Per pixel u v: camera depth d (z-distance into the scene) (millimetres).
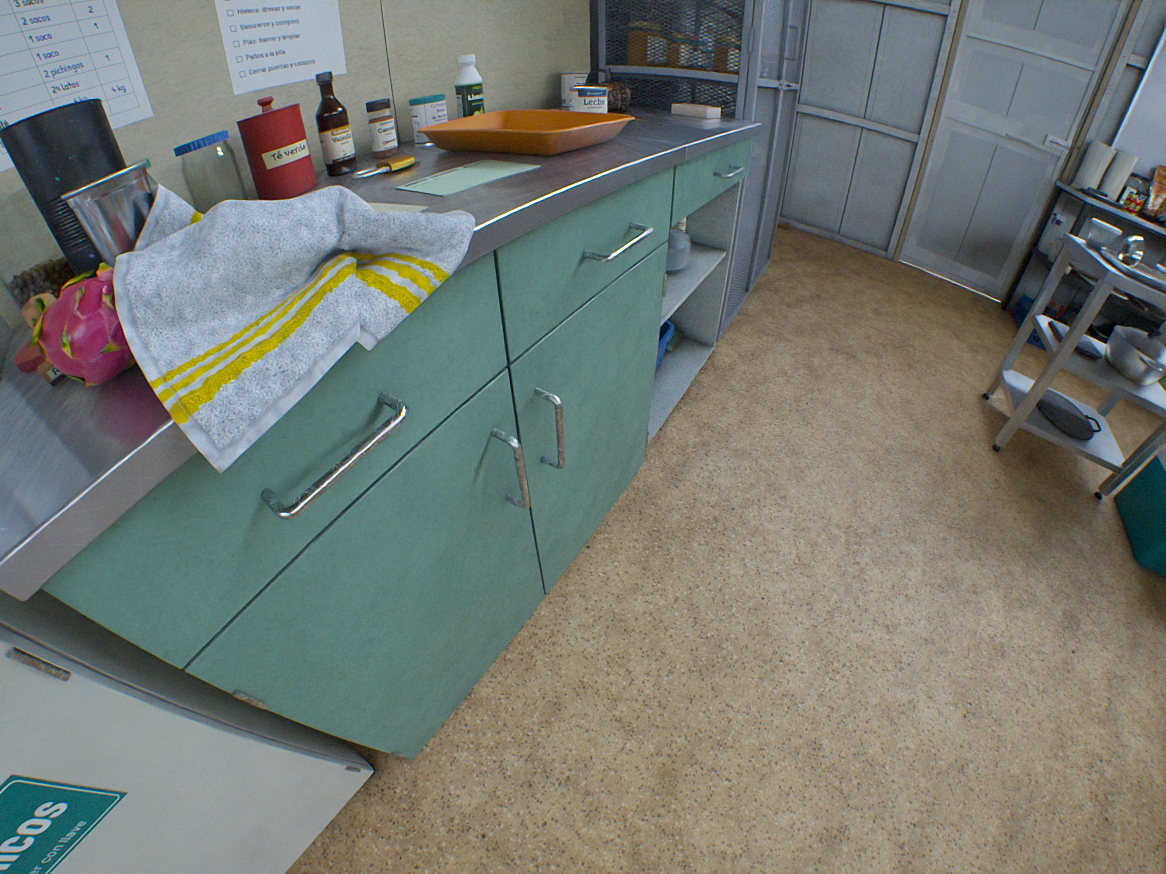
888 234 2481
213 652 267
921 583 961
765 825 612
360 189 508
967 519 1088
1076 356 991
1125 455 1206
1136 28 936
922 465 1261
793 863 548
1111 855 387
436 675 626
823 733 733
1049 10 1165
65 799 174
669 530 1150
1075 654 718
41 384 228
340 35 562
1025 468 1211
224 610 272
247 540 281
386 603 461
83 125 226
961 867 469
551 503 764
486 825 637
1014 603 864
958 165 1952
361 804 642
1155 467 883
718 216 1254
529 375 558
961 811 546
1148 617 725
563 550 910
